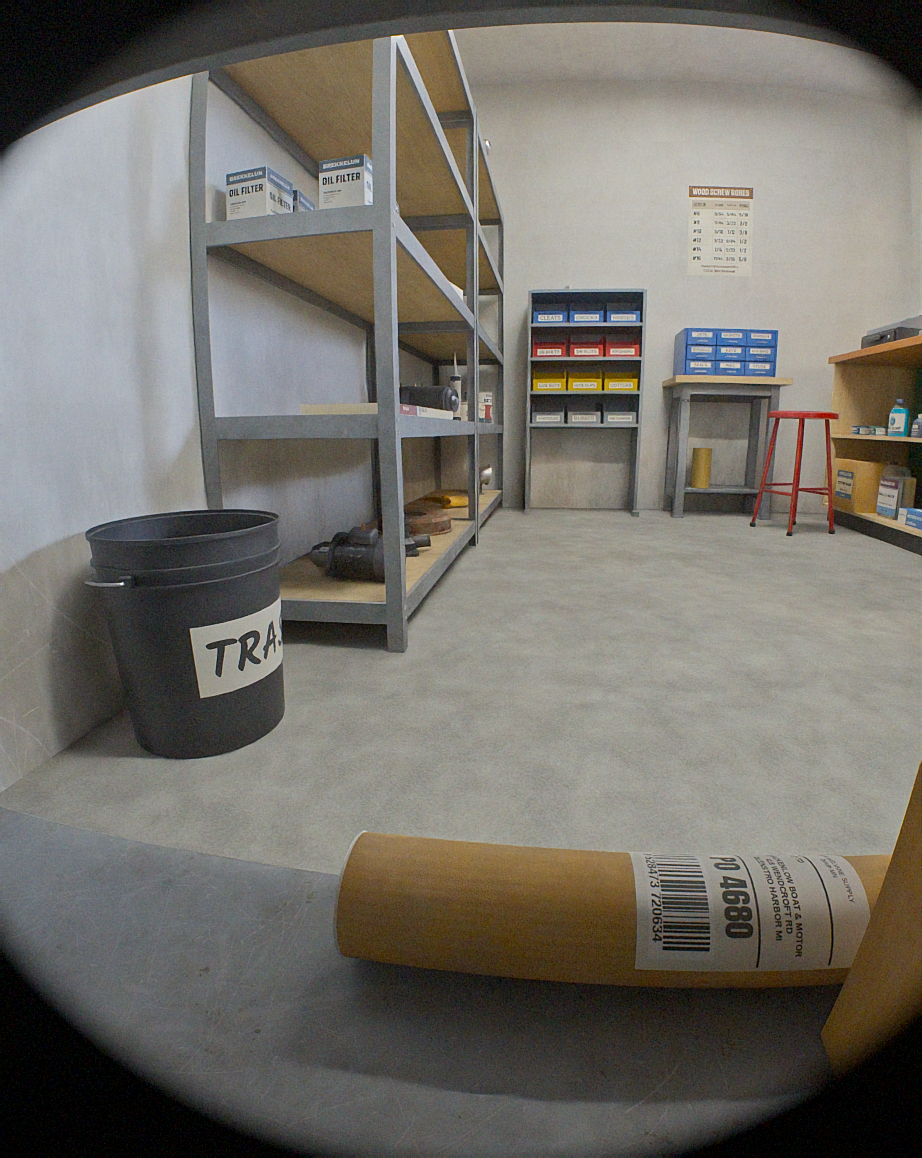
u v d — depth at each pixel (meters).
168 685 0.802
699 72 2.889
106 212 0.875
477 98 3.160
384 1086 0.257
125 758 0.831
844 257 3.120
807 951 0.281
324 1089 0.253
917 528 2.314
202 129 1.058
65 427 0.841
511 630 1.416
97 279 0.878
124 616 0.777
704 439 3.474
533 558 2.213
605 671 1.176
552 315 3.145
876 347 2.493
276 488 1.578
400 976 0.329
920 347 2.231
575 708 1.019
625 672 1.171
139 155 0.930
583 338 3.414
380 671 1.175
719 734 0.924
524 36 2.648
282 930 0.360
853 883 0.299
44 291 0.770
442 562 1.706
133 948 0.330
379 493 2.450
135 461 1.014
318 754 0.869
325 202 1.138
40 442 0.793
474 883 0.319
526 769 0.834
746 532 2.784
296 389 1.678
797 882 0.304
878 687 1.072
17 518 0.758
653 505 3.605
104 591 0.785
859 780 0.776
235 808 0.731
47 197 0.740
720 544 2.487
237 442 1.369
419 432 1.375
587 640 1.350
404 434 1.239
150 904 0.371
